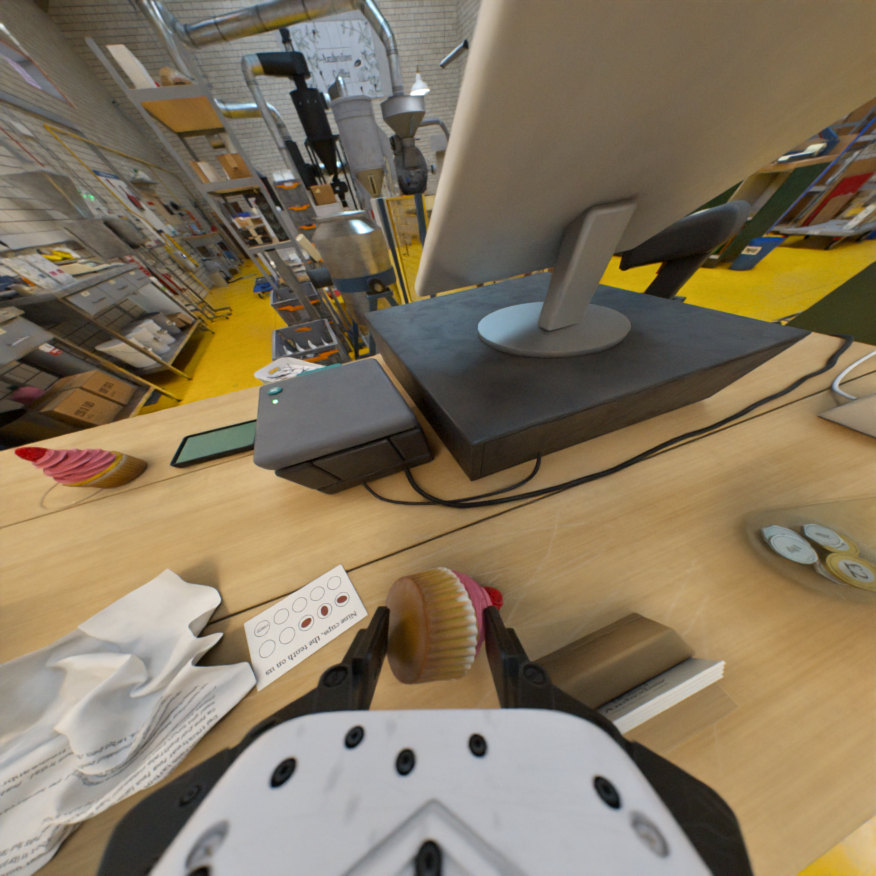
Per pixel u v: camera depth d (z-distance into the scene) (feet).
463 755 0.166
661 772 0.198
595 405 0.510
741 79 0.274
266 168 24.779
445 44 22.190
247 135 22.769
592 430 0.687
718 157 0.405
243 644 0.527
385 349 0.945
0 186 7.093
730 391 0.892
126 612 0.551
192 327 8.925
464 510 0.684
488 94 0.219
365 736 0.178
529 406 0.518
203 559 0.669
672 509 0.624
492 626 0.363
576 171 0.344
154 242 12.003
